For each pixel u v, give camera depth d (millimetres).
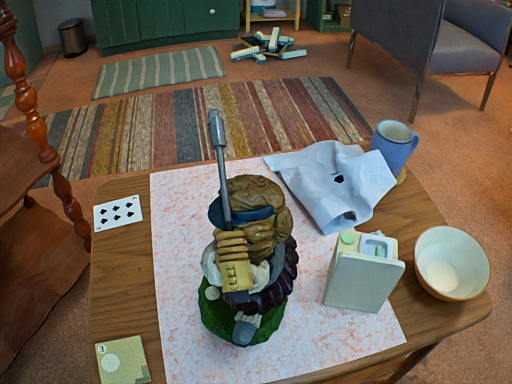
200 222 611
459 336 967
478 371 874
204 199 647
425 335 469
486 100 1870
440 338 468
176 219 614
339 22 2628
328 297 488
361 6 1781
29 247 969
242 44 2387
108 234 587
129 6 2050
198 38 2421
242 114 1749
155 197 648
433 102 1946
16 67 532
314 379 432
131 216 614
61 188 779
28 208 1076
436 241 559
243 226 300
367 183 637
